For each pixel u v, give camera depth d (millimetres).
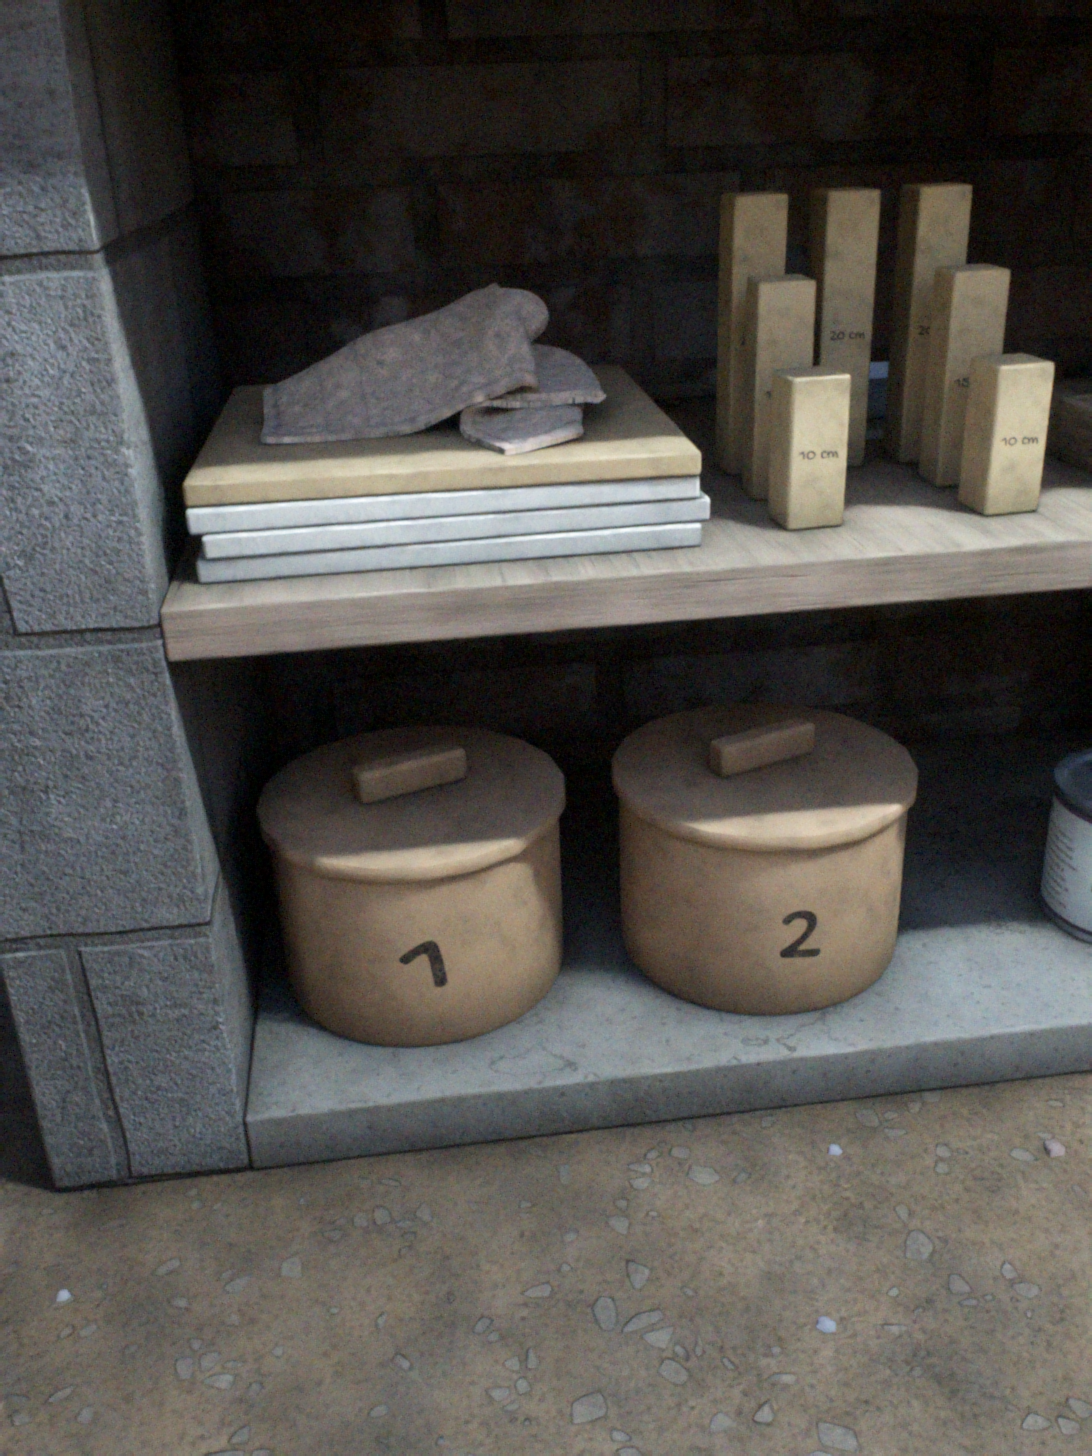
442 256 1211
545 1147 991
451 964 994
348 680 1369
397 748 1124
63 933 879
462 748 1057
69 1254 914
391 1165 980
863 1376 804
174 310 971
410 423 906
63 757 828
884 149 1224
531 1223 924
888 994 1061
